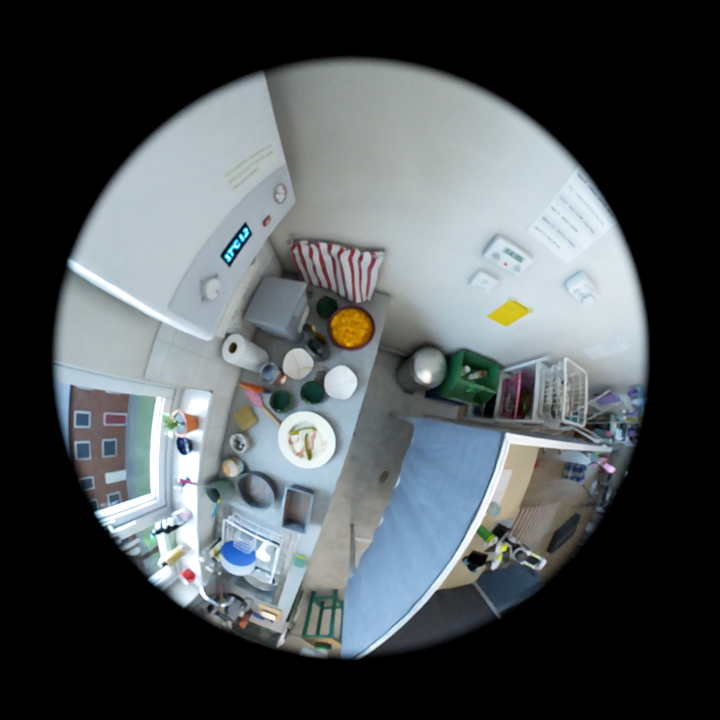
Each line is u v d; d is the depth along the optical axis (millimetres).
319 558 1276
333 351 839
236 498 676
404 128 189
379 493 1481
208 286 218
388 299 894
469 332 964
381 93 114
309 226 590
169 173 74
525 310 576
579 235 172
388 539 570
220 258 231
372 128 206
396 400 1677
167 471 492
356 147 266
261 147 166
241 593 458
